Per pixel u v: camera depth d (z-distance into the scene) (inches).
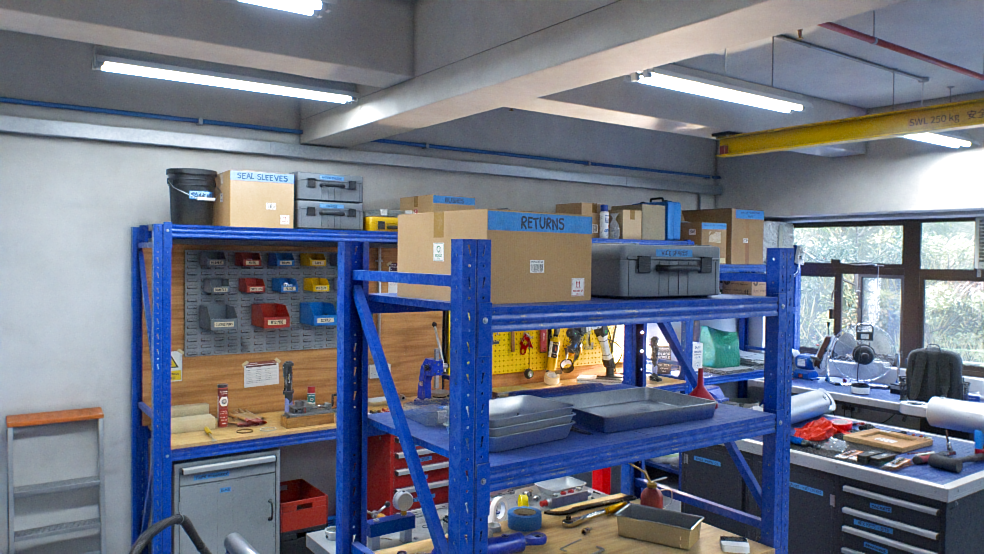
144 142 164.10
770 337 97.81
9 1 103.99
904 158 224.03
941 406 154.27
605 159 247.40
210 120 172.74
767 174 261.96
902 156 224.50
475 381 69.93
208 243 175.29
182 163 171.54
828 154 236.07
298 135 187.15
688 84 138.56
